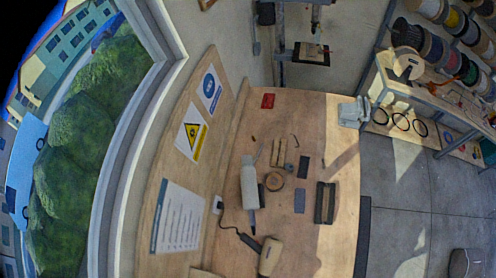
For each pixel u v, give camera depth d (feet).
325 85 6.232
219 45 1.897
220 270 2.589
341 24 3.517
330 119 3.155
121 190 1.061
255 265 2.595
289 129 3.129
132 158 1.122
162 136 1.340
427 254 5.027
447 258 4.866
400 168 5.902
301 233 2.687
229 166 3.005
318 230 2.685
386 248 5.240
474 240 4.848
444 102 3.288
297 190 2.839
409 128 5.660
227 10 1.697
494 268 4.139
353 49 4.304
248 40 2.861
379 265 5.116
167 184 1.455
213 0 1.231
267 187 2.769
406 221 5.411
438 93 3.371
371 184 5.808
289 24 3.855
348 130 3.085
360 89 5.755
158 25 0.922
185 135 1.627
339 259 2.557
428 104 3.480
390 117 5.860
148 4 0.648
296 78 6.135
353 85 5.880
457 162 5.846
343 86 6.067
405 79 3.247
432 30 2.356
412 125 5.759
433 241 5.123
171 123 1.369
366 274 5.077
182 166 1.671
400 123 5.786
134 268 1.067
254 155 3.032
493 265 4.214
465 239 4.941
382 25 3.038
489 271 4.192
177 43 1.195
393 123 5.789
